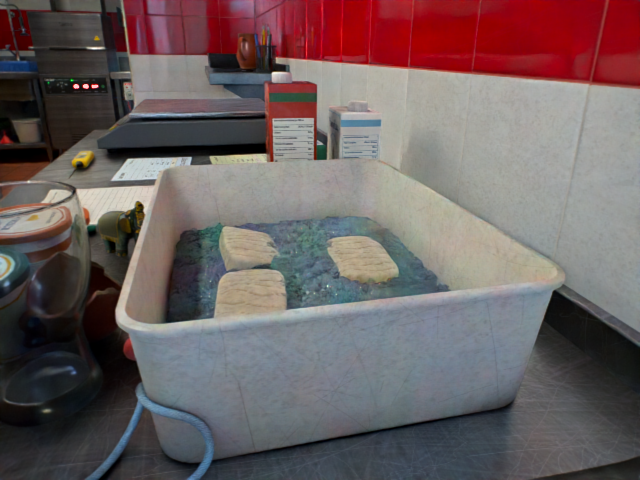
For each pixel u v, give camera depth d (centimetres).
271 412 29.5
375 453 31.0
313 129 68.9
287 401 29.4
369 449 31.3
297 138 69.0
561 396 36.4
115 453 30.0
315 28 135.6
